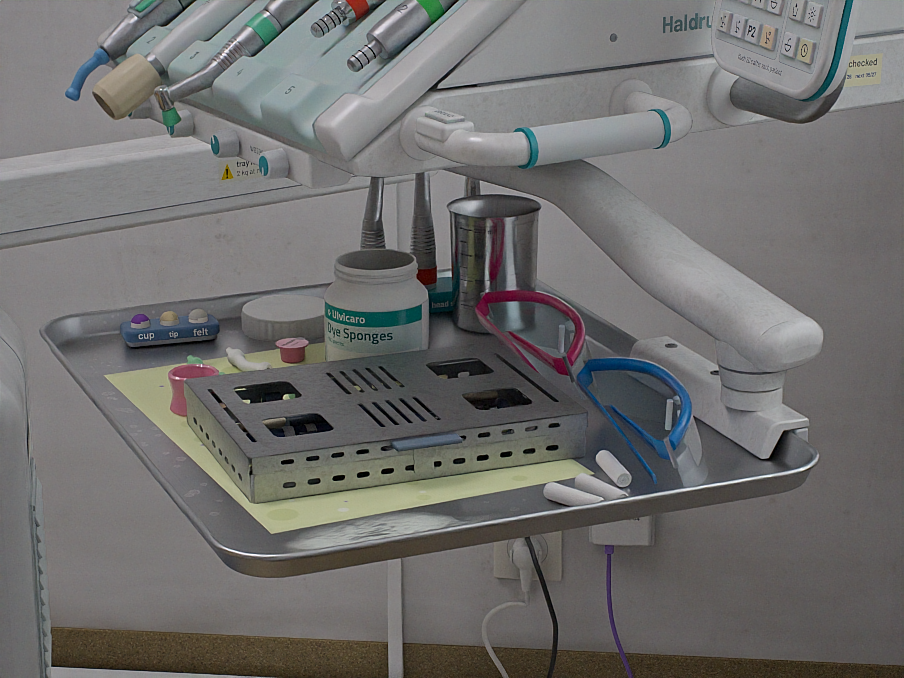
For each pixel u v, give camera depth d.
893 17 1.462
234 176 2.192
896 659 2.758
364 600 2.817
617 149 1.281
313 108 1.314
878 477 2.690
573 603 2.785
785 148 2.583
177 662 2.870
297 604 2.830
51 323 1.541
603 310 2.667
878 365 2.648
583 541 2.759
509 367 1.400
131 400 1.430
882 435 2.673
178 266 2.712
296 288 1.617
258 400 1.402
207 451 1.342
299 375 1.388
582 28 1.337
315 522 1.235
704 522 2.733
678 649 2.787
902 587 2.728
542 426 1.312
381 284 1.445
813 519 2.715
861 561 2.724
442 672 2.830
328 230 2.676
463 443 1.296
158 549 2.829
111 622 2.868
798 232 2.611
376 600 2.815
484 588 2.793
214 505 1.260
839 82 1.258
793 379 2.665
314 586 2.819
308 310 1.560
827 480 2.698
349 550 1.167
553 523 1.216
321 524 1.233
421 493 1.275
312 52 1.377
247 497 1.267
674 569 2.756
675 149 2.598
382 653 2.832
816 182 2.591
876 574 2.727
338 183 1.329
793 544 2.728
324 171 1.322
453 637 2.818
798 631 2.762
